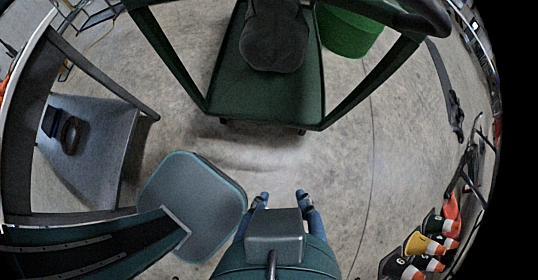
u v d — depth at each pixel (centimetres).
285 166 86.9
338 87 97.2
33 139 25.0
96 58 143.8
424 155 70.2
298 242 6.2
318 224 12.4
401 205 64.6
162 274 71.2
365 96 35.6
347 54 100.9
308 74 79.2
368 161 79.8
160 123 104.0
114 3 197.2
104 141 78.6
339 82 98.3
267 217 8.7
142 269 27.8
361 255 60.3
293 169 85.8
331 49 105.7
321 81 76.5
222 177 64.6
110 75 127.9
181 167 67.2
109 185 69.9
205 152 94.6
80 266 12.5
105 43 150.5
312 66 80.5
